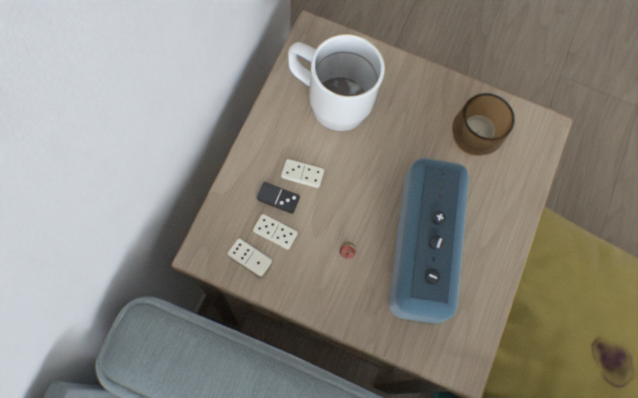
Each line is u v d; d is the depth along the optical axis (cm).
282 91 78.2
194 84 66.1
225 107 81.2
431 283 64.5
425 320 67.4
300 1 146.5
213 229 72.4
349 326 69.9
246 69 83.4
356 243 72.8
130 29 47.3
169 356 62.3
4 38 33.8
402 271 65.9
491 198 75.3
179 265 70.9
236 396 61.4
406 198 69.5
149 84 54.9
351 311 70.4
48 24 37.1
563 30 147.9
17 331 49.8
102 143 50.7
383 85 79.2
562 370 100.0
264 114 77.1
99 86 46.3
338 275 71.5
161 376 61.6
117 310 72.4
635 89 144.1
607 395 98.9
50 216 47.2
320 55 70.9
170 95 60.8
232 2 67.1
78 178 49.1
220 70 72.7
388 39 144.7
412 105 78.5
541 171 76.7
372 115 77.8
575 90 143.2
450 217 67.2
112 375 61.9
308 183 73.9
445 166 69.2
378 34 145.0
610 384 99.4
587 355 100.7
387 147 76.6
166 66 56.9
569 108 141.7
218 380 61.8
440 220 66.5
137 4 46.7
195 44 61.6
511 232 74.2
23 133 39.3
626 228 133.7
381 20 146.1
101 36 43.6
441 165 69.2
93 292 62.6
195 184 82.4
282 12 89.5
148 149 61.0
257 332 123.2
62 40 39.2
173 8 53.2
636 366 100.1
